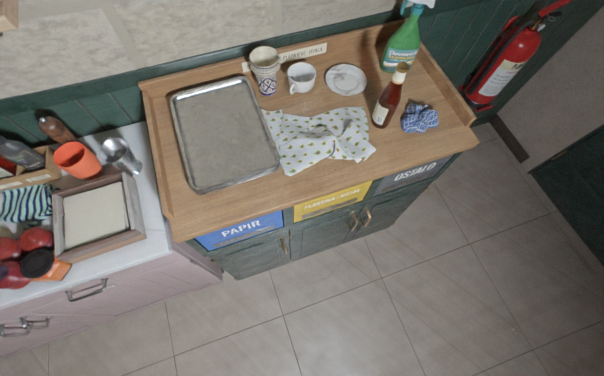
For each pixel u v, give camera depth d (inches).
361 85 39.17
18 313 37.84
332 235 55.47
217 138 34.79
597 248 69.29
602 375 60.89
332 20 38.40
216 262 45.59
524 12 49.77
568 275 68.78
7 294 32.17
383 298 66.11
